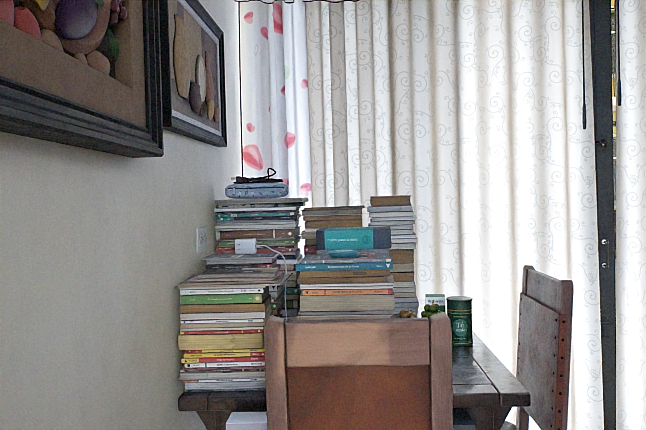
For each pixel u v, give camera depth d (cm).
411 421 123.9
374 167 234.8
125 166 116.1
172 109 143.8
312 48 234.7
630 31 237.7
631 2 237.2
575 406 240.5
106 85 96.2
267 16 238.1
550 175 232.6
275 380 120.9
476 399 136.3
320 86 235.3
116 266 110.3
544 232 236.0
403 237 189.0
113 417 107.1
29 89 71.6
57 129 76.2
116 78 108.1
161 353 134.8
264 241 184.3
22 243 78.9
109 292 106.8
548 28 231.0
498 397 136.2
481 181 239.9
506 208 234.1
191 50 162.8
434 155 239.2
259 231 184.3
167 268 140.9
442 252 235.4
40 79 75.5
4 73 67.6
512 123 238.7
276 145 244.0
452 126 233.1
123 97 103.4
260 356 142.6
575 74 239.4
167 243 141.4
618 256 237.5
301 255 198.3
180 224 152.6
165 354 137.7
